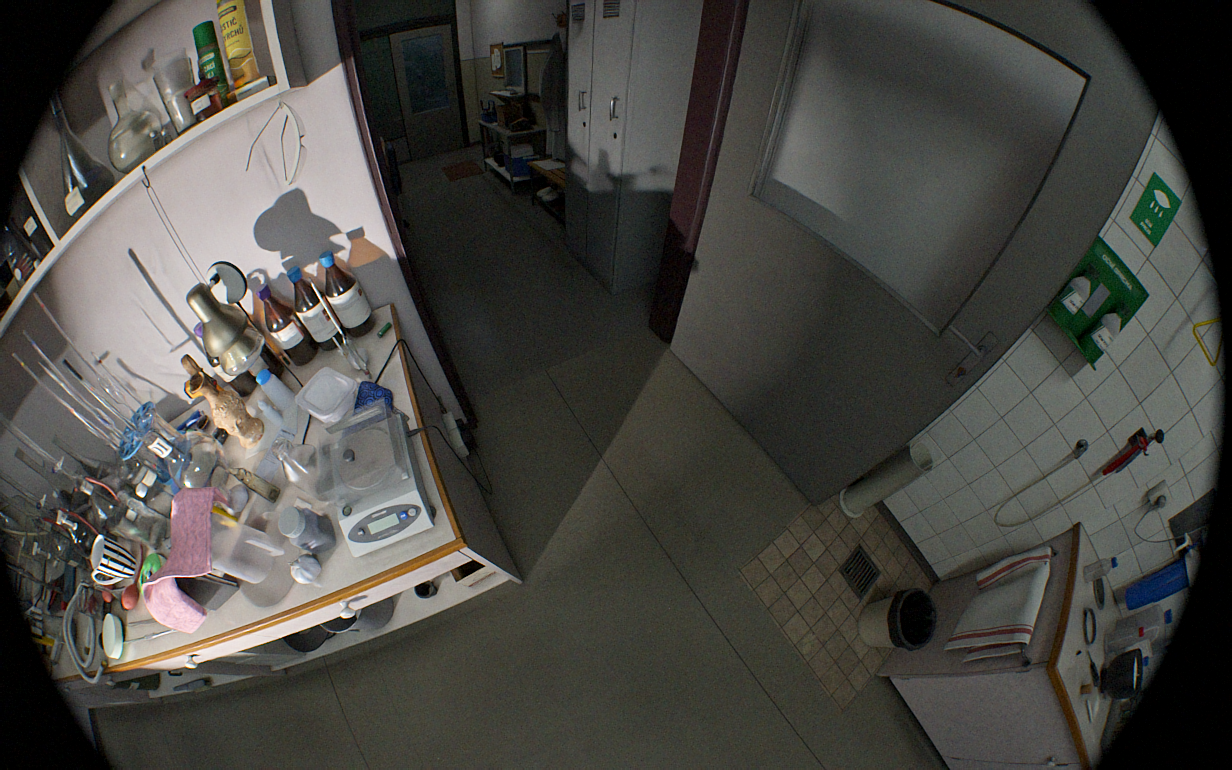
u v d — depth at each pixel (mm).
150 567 308
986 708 380
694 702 918
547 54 1973
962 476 921
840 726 782
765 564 1242
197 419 581
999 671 380
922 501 1124
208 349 414
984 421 798
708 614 1126
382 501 499
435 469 603
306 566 423
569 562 1239
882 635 881
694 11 971
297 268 599
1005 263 448
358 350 715
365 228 715
